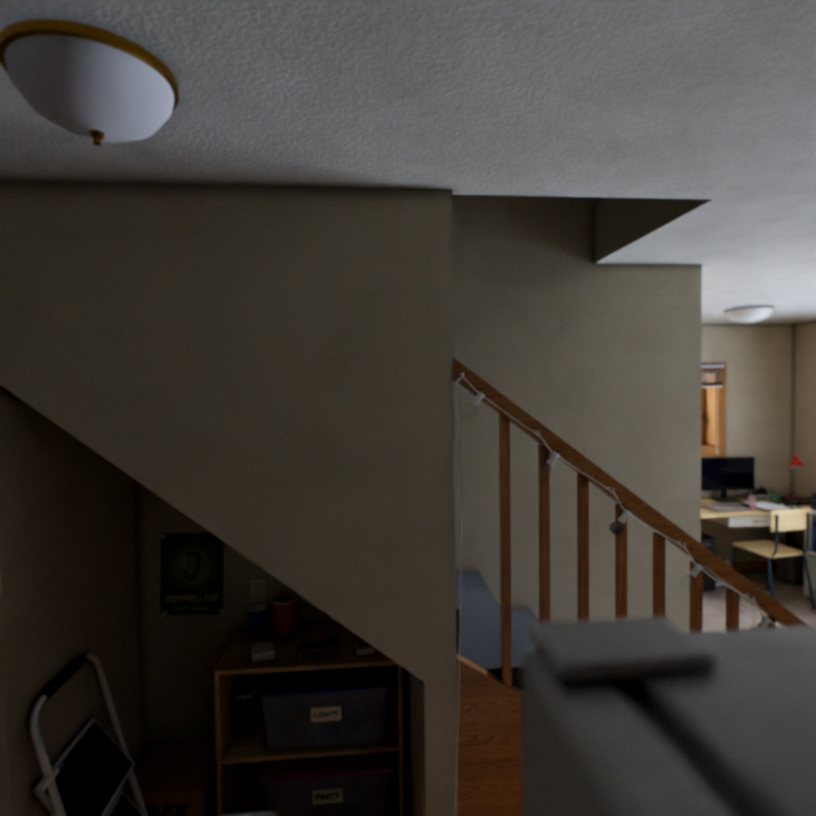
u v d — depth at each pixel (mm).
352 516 1565
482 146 1286
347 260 1541
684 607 2623
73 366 1484
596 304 2538
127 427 1502
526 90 1045
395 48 911
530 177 1480
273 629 2409
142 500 2382
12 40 834
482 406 2504
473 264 2481
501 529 1616
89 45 836
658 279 2561
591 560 2574
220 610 2424
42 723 1661
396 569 1581
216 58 932
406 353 1564
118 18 829
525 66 967
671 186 1561
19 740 1550
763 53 938
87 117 911
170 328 1504
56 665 1741
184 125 1166
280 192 1519
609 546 2579
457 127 1190
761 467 5206
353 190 1537
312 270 1534
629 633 355
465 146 1285
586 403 2548
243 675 2438
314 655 2169
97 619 2013
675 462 2596
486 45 906
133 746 2307
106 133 957
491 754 1623
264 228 1518
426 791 1609
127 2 795
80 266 1478
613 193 1612
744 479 5036
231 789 2224
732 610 1685
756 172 1466
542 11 826
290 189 1521
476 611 2080
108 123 932
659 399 2580
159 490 1514
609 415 2560
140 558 2388
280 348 1532
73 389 1486
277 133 1207
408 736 2234
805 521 4300
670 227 1967
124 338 1494
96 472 2023
